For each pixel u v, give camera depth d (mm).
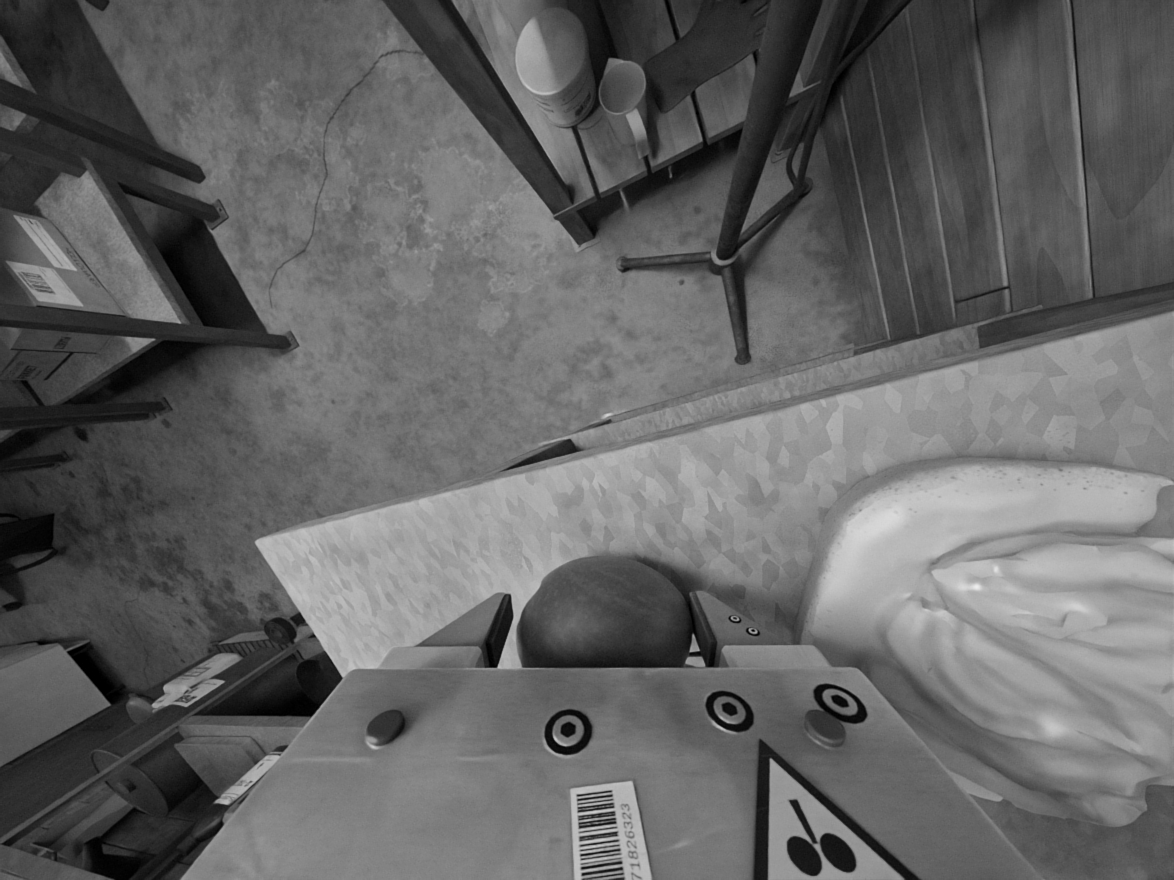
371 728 62
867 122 576
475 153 871
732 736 61
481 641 101
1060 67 320
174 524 1672
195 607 1857
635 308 890
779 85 280
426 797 53
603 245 864
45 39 1062
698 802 52
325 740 62
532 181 596
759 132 332
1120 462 101
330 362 1169
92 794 1508
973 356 110
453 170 895
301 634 1602
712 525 138
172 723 1250
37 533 1900
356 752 60
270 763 964
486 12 637
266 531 1520
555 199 663
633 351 923
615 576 116
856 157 629
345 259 1042
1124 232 313
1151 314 94
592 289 901
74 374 1100
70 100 1105
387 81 870
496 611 114
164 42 976
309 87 919
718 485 132
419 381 1108
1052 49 322
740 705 66
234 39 928
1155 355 93
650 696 69
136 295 936
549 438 1058
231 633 1849
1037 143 356
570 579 117
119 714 2168
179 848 803
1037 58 335
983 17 367
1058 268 374
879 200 606
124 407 1326
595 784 54
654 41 593
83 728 2119
